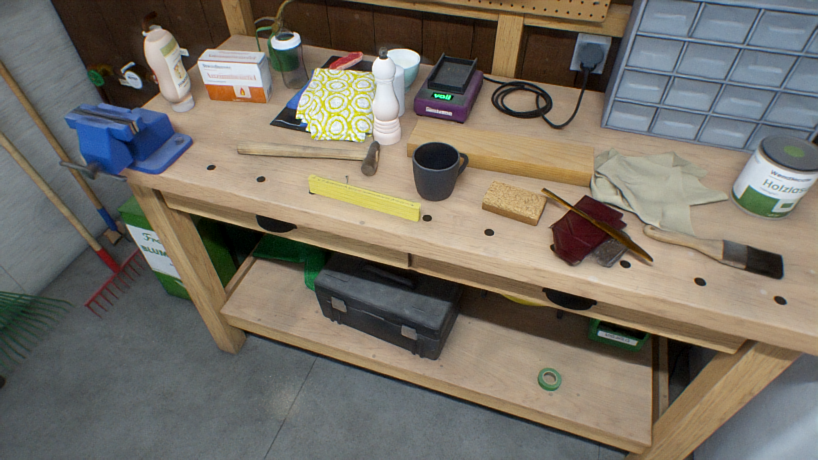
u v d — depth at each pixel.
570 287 0.867
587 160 0.998
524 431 1.543
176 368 1.701
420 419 1.572
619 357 1.442
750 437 1.170
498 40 1.241
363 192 0.944
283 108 1.206
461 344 1.476
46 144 1.815
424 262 1.043
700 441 1.155
